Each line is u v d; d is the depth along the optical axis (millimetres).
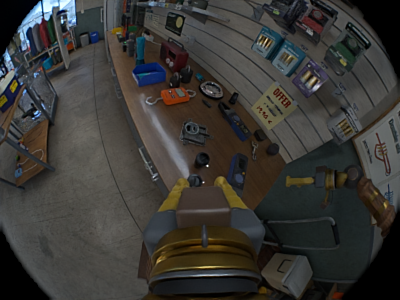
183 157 419
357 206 206
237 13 388
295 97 408
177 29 770
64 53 1188
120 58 615
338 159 318
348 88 187
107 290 407
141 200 1043
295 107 426
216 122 544
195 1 339
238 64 567
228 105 636
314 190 461
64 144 967
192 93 598
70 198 764
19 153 464
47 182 687
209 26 555
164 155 402
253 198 416
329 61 183
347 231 231
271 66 432
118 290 459
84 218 742
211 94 603
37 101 590
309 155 457
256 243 58
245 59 519
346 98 210
